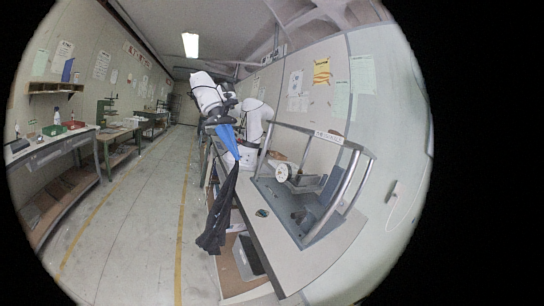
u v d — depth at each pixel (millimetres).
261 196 451
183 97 7181
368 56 214
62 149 466
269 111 687
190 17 1461
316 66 721
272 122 466
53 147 351
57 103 519
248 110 625
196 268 616
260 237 253
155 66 3473
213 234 425
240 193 454
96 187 1016
